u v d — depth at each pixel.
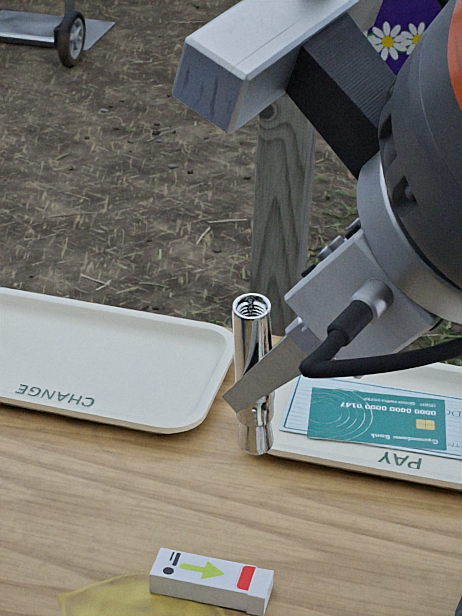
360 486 0.786
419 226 0.390
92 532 0.745
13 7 4.247
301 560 0.729
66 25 3.702
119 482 0.784
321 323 0.458
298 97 0.438
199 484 0.784
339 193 3.148
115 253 2.877
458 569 0.725
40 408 0.826
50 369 0.877
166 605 0.696
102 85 3.690
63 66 3.808
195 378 0.872
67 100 3.593
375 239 0.424
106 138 3.386
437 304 0.422
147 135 3.408
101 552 0.731
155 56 3.892
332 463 0.785
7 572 0.715
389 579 0.718
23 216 3.013
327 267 0.442
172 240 2.934
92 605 0.695
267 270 2.429
